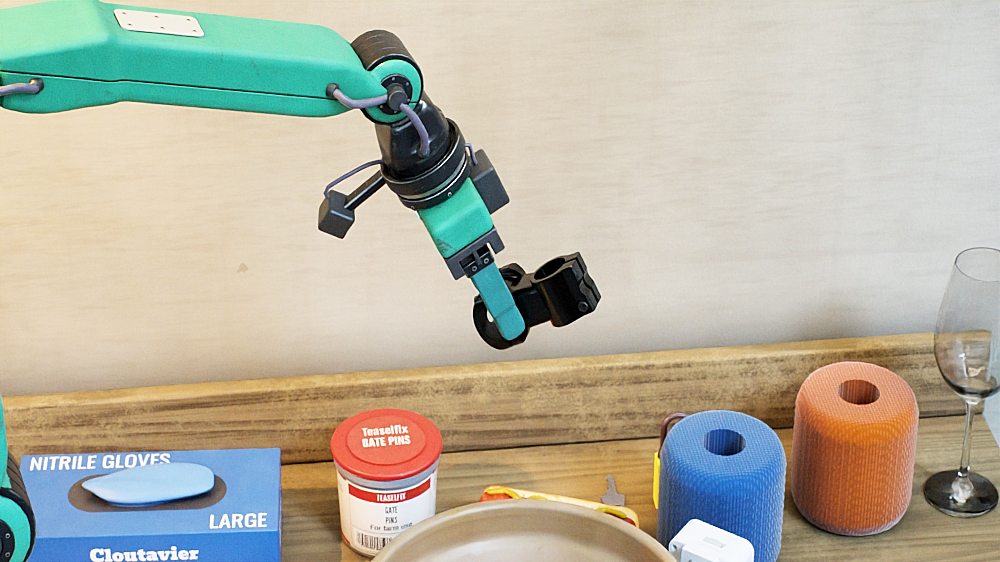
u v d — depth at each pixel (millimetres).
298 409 2420
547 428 2465
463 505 2396
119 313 2394
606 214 2412
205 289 2394
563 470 2443
